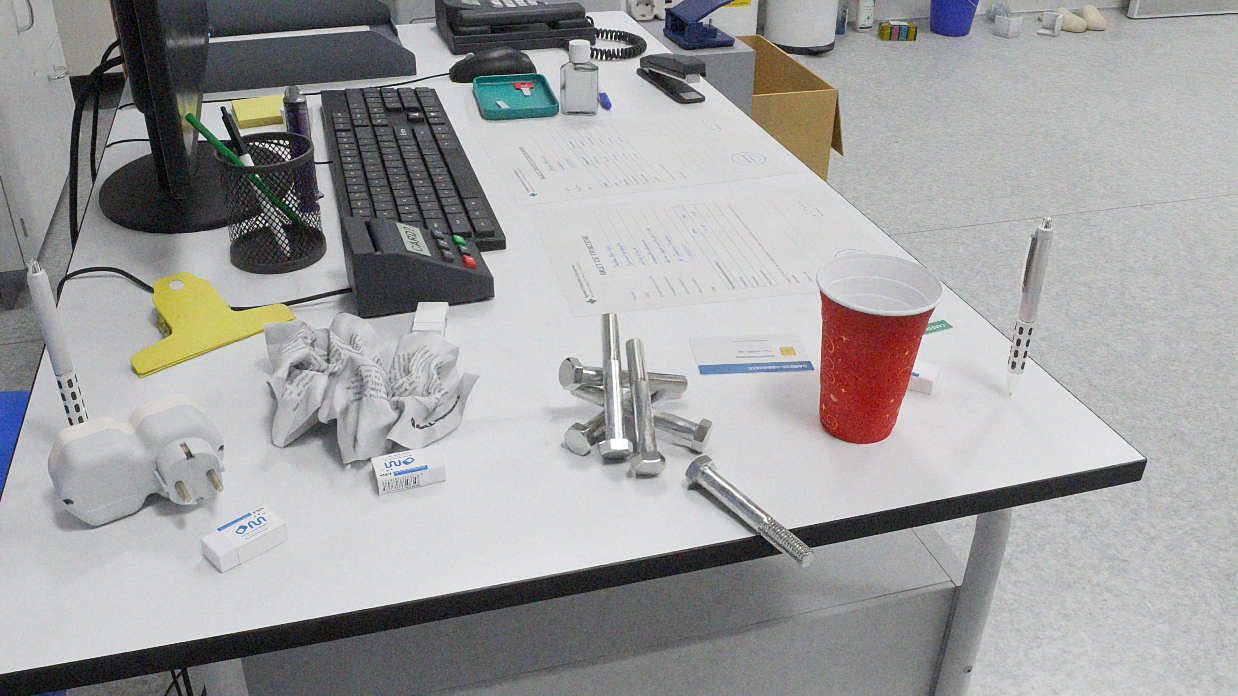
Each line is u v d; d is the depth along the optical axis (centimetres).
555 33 150.2
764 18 463.8
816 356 81.8
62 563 61.5
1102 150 348.5
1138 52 448.4
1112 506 194.2
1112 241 289.7
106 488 63.1
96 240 97.7
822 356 71.2
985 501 68.4
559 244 97.7
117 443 62.8
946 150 346.0
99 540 63.2
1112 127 367.7
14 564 61.3
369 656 80.3
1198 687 158.1
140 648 56.1
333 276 92.1
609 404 70.6
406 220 96.8
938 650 90.7
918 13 482.7
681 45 185.8
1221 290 266.3
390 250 83.9
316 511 65.8
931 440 72.7
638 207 104.9
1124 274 273.0
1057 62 433.1
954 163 336.5
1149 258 281.1
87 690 155.7
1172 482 200.2
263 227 90.1
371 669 79.2
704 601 85.6
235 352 81.4
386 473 67.0
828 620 84.7
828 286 71.1
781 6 429.9
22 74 259.4
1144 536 187.2
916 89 399.5
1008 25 459.7
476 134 121.6
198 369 79.3
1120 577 178.3
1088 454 71.5
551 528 64.7
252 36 153.0
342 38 135.2
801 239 99.2
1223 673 160.4
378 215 97.3
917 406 76.2
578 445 70.6
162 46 77.6
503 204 105.2
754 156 116.7
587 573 61.9
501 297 89.2
